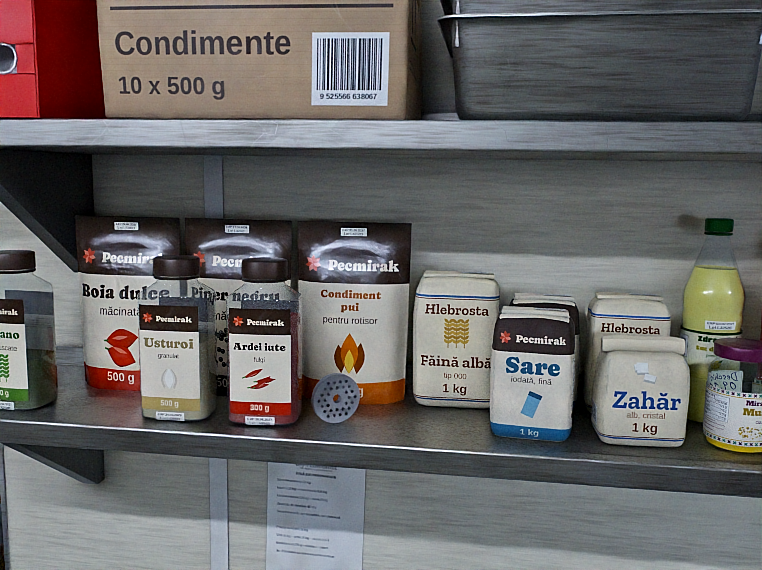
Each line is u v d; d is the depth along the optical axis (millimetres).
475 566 1093
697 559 1043
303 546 1128
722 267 922
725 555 1036
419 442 836
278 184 1059
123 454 1153
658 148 702
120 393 1004
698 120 722
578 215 1003
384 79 759
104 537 1178
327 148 750
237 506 1137
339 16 754
